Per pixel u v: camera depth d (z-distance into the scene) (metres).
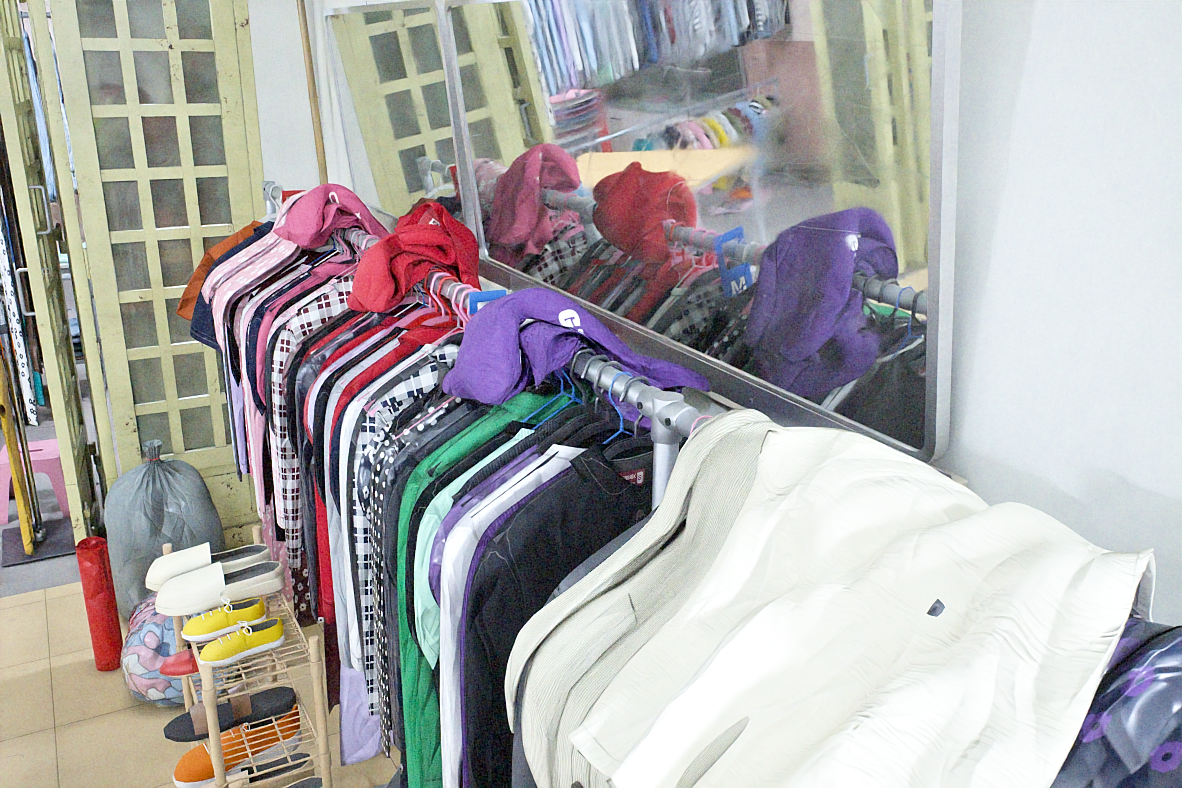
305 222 2.371
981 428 1.204
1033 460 1.145
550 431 1.449
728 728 0.881
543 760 1.050
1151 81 0.962
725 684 0.890
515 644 1.117
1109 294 1.033
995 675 0.735
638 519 1.378
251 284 2.566
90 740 2.857
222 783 1.929
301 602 2.727
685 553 1.080
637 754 0.852
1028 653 0.727
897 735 0.755
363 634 1.832
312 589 2.172
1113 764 0.697
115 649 3.164
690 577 1.059
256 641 1.973
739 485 1.054
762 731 0.865
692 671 0.945
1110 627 0.705
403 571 1.565
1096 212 1.032
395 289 2.016
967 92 1.150
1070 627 0.712
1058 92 1.050
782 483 0.973
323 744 2.011
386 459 1.611
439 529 1.373
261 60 3.466
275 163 3.584
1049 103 1.061
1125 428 1.039
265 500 2.723
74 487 3.633
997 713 0.727
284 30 3.473
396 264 1.936
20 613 3.486
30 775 2.718
